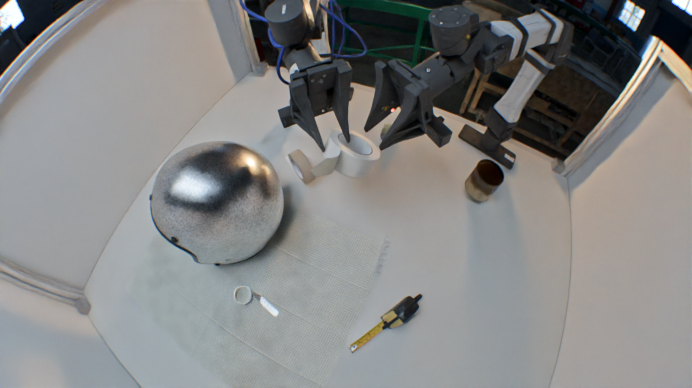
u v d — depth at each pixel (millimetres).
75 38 261
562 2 3664
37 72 202
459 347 409
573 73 1064
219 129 742
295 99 318
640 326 163
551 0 3840
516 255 503
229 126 746
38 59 191
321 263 519
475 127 727
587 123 1246
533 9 302
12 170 199
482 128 726
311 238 549
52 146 303
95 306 425
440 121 395
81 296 412
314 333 442
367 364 406
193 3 524
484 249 519
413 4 1323
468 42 275
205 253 395
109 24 328
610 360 195
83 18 240
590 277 373
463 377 373
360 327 447
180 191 335
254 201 395
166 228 346
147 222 570
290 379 390
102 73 376
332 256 527
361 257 524
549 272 469
